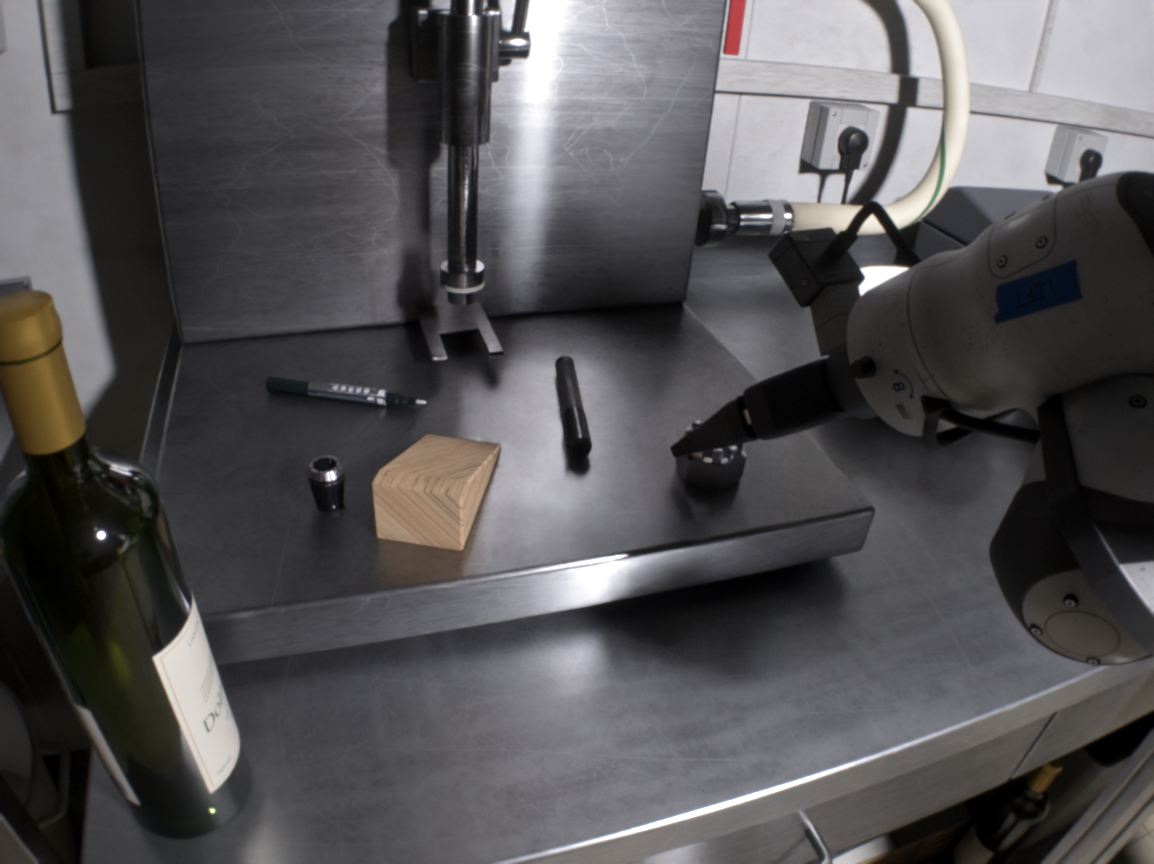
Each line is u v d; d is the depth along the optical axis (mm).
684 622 568
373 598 486
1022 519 322
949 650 558
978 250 351
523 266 794
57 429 275
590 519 563
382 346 748
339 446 610
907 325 384
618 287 841
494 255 778
